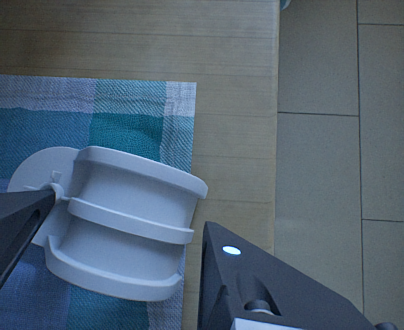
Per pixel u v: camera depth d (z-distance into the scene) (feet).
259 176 0.457
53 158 0.454
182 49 0.496
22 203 0.320
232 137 0.468
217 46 0.495
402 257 2.901
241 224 0.446
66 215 0.440
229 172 0.459
